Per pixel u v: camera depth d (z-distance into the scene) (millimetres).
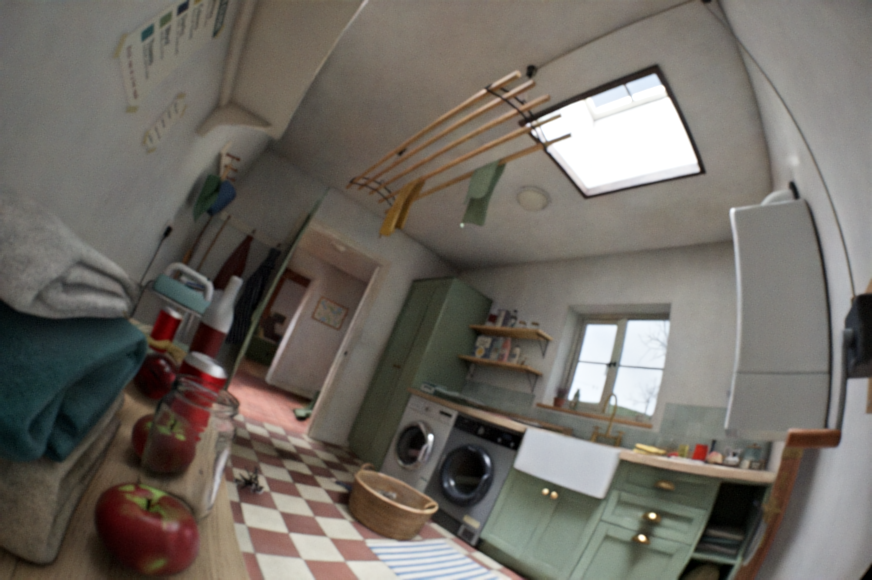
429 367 2920
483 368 3060
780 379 440
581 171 2015
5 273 70
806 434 174
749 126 952
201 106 762
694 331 1693
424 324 3148
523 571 1225
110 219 593
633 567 839
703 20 671
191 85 602
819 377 345
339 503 1665
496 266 3662
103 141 387
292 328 5207
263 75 767
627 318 2352
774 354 479
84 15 144
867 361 117
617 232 2259
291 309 10528
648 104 1865
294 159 2935
